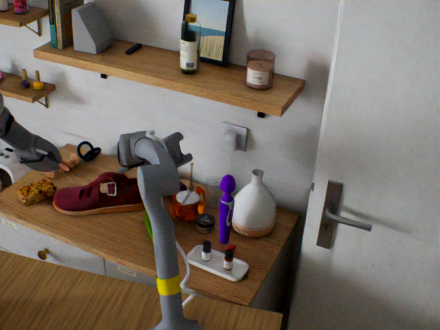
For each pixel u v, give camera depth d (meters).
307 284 1.693
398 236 1.477
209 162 1.862
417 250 1.473
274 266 1.655
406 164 1.366
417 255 1.481
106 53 1.661
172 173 1.090
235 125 1.741
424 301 1.545
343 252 1.578
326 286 1.666
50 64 1.939
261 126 1.712
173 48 1.703
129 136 1.284
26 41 1.934
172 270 1.135
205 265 1.558
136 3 1.676
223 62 1.606
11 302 1.372
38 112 2.082
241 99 1.457
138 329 1.335
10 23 1.723
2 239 1.801
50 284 1.438
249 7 1.537
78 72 1.904
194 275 1.529
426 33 1.191
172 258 1.131
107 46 1.684
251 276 1.538
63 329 1.316
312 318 1.755
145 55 1.660
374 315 1.646
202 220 1.673
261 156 1.766
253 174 1.609
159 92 1.806
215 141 1.810
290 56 1.560
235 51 1.623
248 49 1.603
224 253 1.611
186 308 1.403
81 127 2.025
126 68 1.573
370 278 1.584
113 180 1.751
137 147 1.184
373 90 1.309
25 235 1.730
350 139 1.398
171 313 1.153
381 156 1.385
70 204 1.696
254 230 1.651
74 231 1.649
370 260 1.553
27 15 1.759
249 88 1.504
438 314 1.547
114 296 1.421
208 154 1.847
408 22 1.196
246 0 1.530
